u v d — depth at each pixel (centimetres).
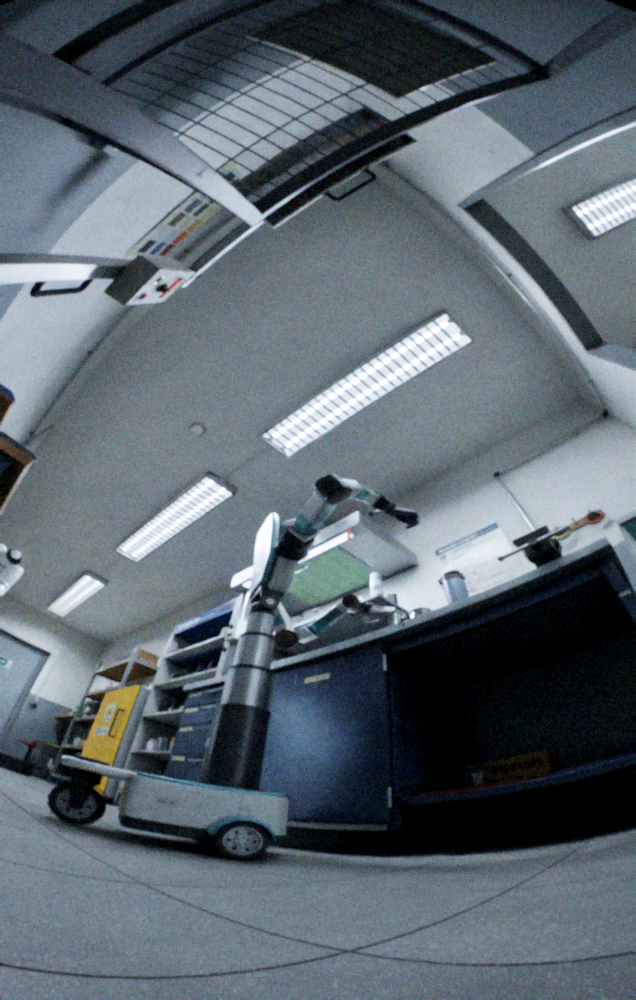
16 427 202.2
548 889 17.7
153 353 233.0
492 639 127.0
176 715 215.5
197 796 65.0
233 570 381.2
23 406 184.0
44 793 113.9
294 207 79.1
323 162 33.1
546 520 189.4
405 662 127.6
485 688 143.2
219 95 43.7
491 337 212.9
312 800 88.3
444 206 130.5
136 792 60.7
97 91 5.7
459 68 18.0
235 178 104.0
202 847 62.6
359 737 100.1
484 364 226.3
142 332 222.4
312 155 67.8
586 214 137.6
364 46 16.0
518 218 154.4
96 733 231.8
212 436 277.0
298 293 203.3
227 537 348.8
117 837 52.9
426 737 105.2
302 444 272.0
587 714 104.3
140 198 82.8
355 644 131.7
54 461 298.8
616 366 143.8
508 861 38.6
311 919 16.9
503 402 243.6
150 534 351.1
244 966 6.4
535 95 27.7
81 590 431.4
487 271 176.4
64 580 422.3
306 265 190.4
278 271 193.7
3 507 94.1
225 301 208.0
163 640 406.2
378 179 145.3
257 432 273.1
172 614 446.1
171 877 28.4
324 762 99.1
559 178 127.4
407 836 69.3
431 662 140.3
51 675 436.5
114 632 504.4
